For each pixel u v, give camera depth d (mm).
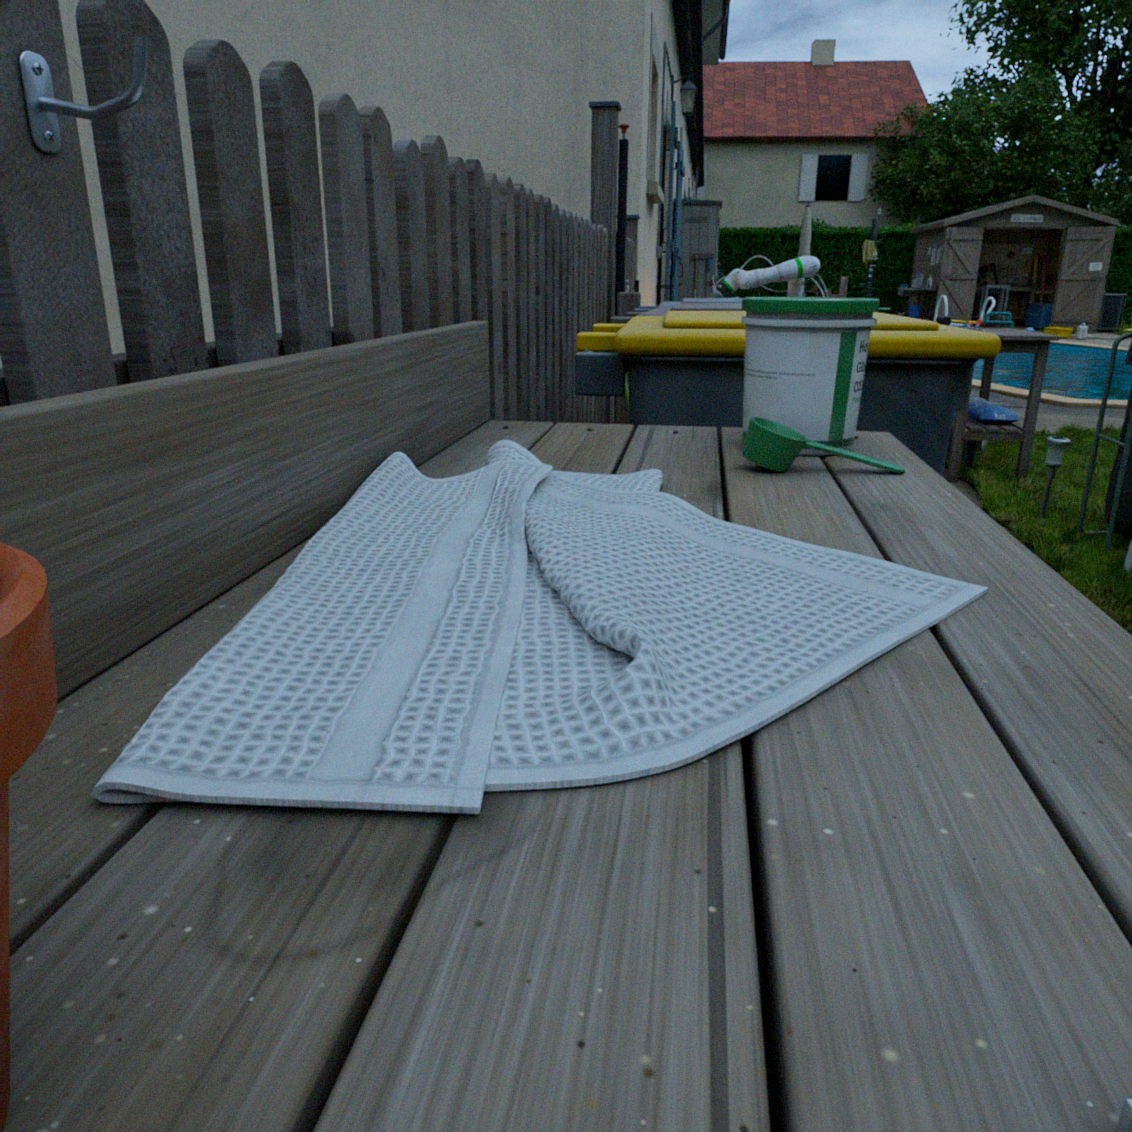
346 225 895
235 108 676
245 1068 196
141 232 572
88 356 528
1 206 458
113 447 387
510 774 304
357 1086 191
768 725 346
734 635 421
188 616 455
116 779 288
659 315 1737
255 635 401
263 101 748
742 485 747
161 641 424
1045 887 254
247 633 402
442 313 1239
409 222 1083
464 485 710
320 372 593
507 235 1617
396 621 429
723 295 5600
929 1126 182
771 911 246
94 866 267
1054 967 224
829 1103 187
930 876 258
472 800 286
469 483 710
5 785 163
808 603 462
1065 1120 184
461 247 1318
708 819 286
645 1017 210
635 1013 211
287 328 805
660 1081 193
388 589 475
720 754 326
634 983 220
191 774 297
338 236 890
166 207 597
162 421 421
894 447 922
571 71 4328
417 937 235
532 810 291
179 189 610
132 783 287
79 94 4734
